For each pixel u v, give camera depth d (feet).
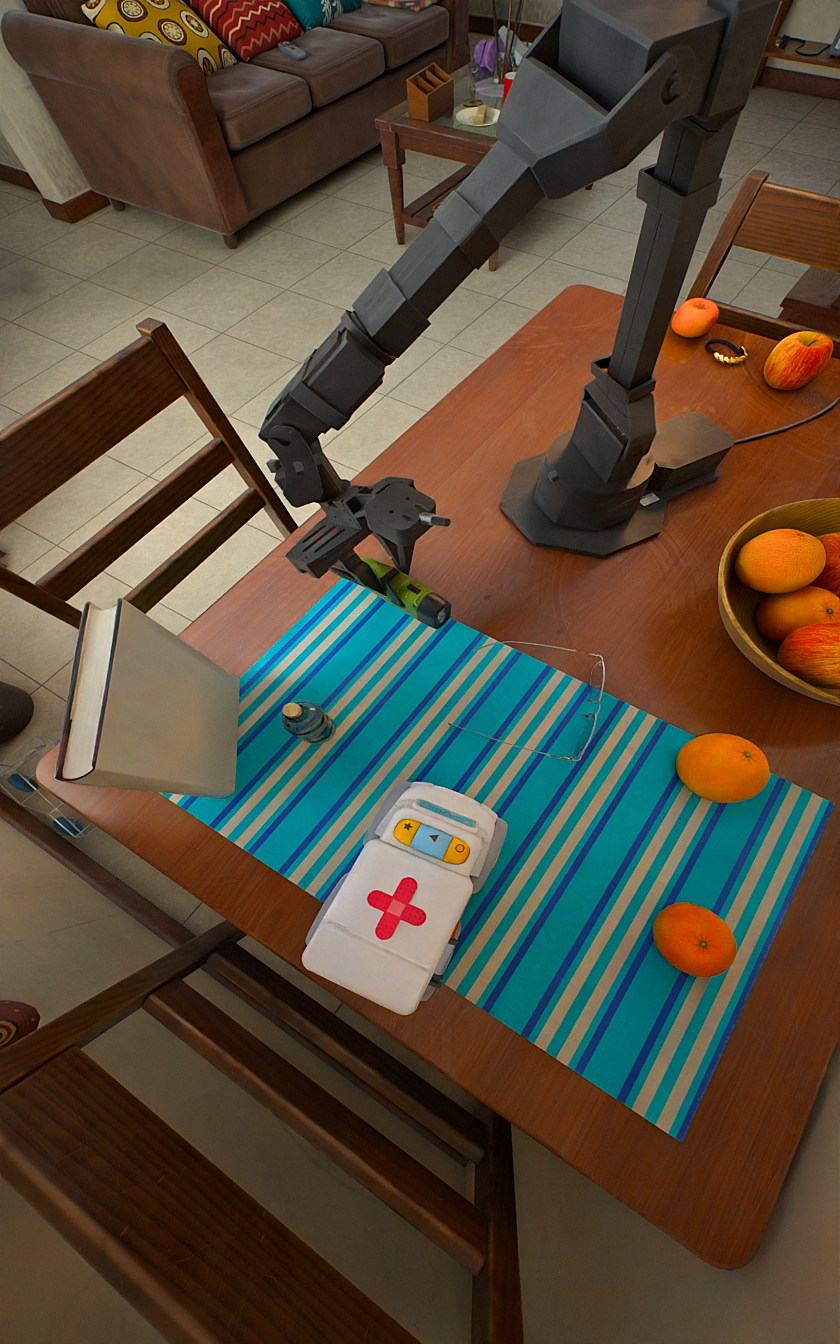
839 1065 1.388
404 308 1.062
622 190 7.867
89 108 6.390
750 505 2.132
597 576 1.996
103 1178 0.982
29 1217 1.511
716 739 1.505
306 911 1.512
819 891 1.509
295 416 1.242
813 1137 1.324
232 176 6.584
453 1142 1.608
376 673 1.833
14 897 2.945
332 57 6.809
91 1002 1.344
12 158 7.863
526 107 0.890
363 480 2.230
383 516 1.308
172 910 3.702
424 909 1.129
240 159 6.650
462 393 2.456
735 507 2.129
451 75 6.503
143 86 5.714
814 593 1.628
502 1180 1.499
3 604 4.851
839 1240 1.131
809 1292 1.117
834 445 2.267
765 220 2.466
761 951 1.445
